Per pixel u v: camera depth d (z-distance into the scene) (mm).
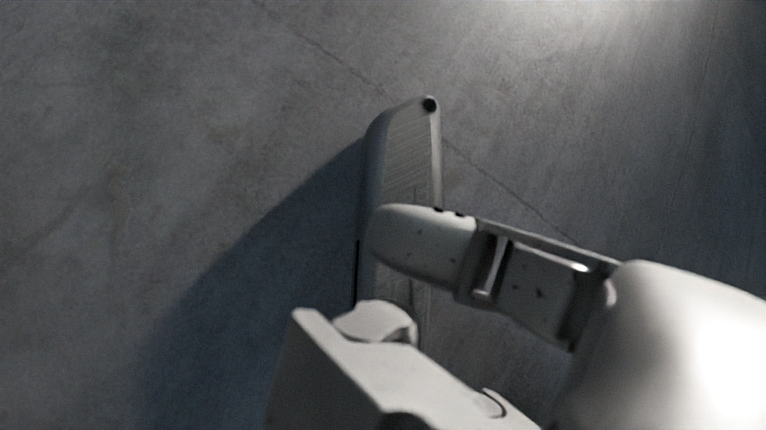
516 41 233
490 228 121
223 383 159
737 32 335
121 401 146
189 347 157
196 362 157
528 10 240
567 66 245
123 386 146
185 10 171
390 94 200
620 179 249
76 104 152
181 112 166
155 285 155
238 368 162
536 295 106
